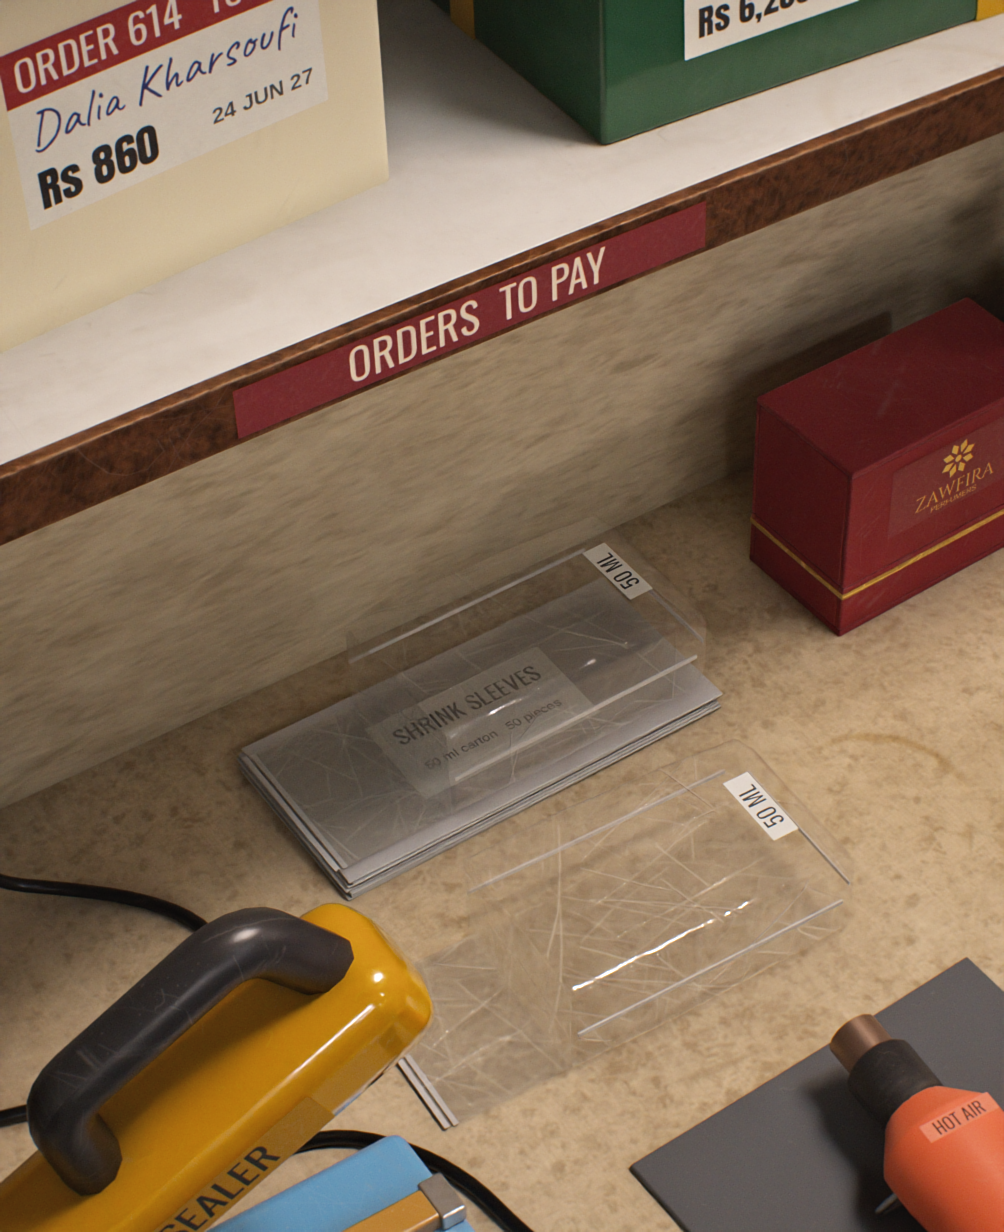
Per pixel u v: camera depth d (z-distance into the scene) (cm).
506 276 76.6
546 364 110.8
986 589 116.0
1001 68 84.1
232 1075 74.3
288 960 72.4
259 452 104.4
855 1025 93.3
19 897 104.7
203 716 112.0
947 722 110.0
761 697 111.6
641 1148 94.6
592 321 110.8
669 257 80.0
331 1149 95.1
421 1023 75.6
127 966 101.9
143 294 76.3
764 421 111.6
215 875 105.3
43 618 103.2
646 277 111.0
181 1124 74.2
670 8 78.9
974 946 100.9
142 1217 73.9
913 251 120.2
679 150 80.9
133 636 106.7
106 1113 75.5
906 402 110.7
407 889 104.4
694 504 121.0
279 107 75.6
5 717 105.3
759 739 109.7
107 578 103.9
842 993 99.5
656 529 119.8
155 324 75.2
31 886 103.4
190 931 103.1
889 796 107.0
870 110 82.4
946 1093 89.6
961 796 106.8
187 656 109.2
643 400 115.8
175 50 71.9
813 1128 94.5
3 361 74.2
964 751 108.7
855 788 107.4
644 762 109.0
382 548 112.0
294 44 74.5
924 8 84.8
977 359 112.7
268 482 105.7
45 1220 74.4
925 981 99.8
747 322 116.5
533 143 81.5
